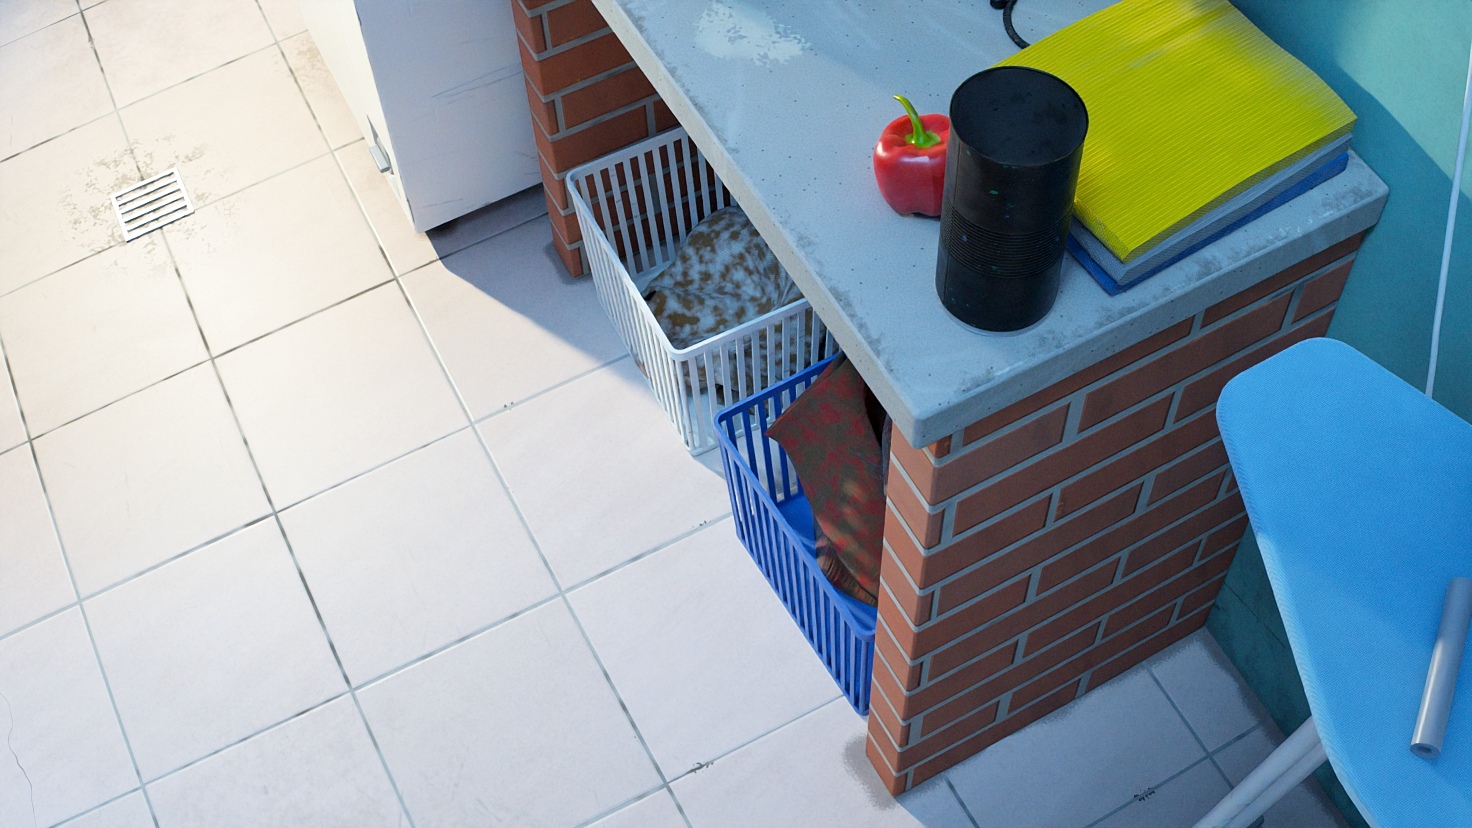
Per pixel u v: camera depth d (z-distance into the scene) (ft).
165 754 6.761
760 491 6.394
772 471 7.088
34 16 9.482
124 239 8.406
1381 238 4.767
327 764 6.722
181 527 7.398
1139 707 6.723
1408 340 4.842
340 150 8.682
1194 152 4.405
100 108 8.979
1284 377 4.213
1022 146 4.222
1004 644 5.842
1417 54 4.270
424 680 6.929
